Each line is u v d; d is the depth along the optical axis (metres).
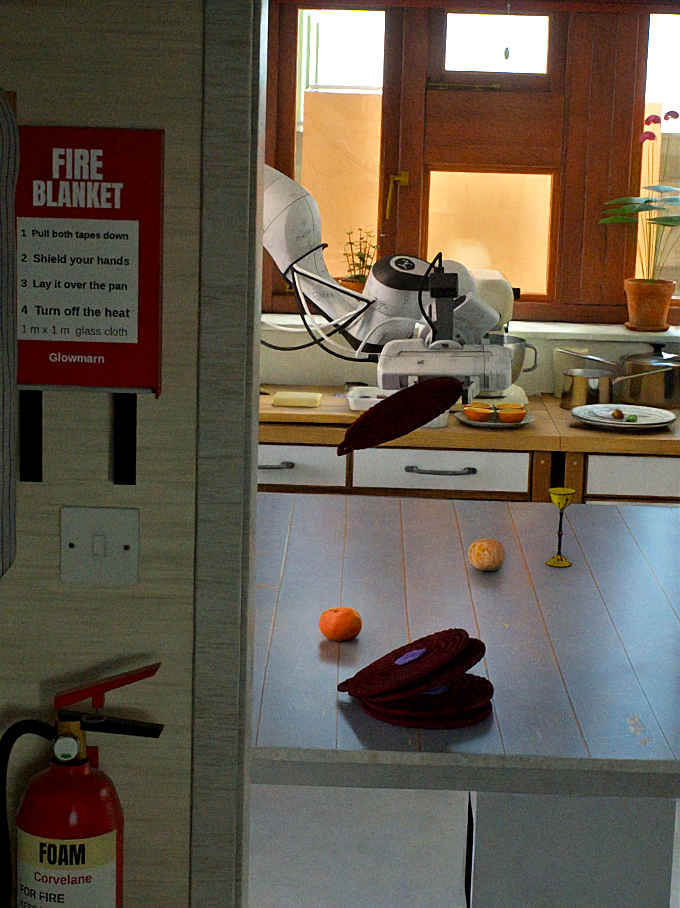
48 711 2.205
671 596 3.553
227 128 2.068
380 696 2.826
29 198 2.055
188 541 2.166
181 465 2.150
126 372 2.089
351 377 5.459
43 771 2.134
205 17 2.048
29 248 2.064
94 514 2.155
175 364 2.129
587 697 2.968
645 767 2.711
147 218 2.058
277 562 3.708
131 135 2.041
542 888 3.440
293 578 3.597
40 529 2.165
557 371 5.356
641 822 3.414
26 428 2.110
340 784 2.732
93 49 2.066
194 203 2.096
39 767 2.218
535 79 5.510
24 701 2.203
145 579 2.175
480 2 5.391
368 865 3.895
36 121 2.081
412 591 3.533
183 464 2.150
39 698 2.203
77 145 2.044
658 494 4.865
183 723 2.207
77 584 2.177
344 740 2.748
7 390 1.958
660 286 5.421
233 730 2.195
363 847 3.984
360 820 4.125
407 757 2.713
